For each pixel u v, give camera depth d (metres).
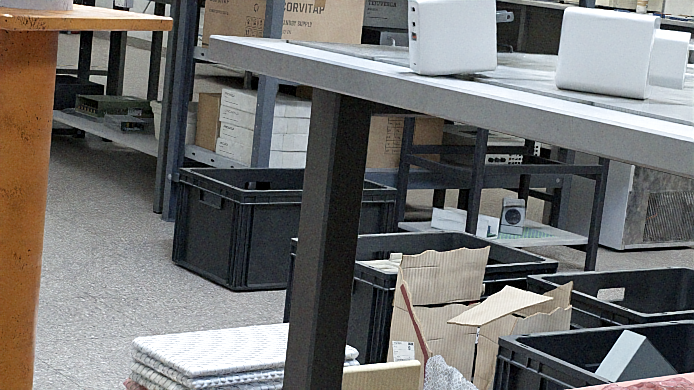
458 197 6.380
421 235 4.074
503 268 3.753
